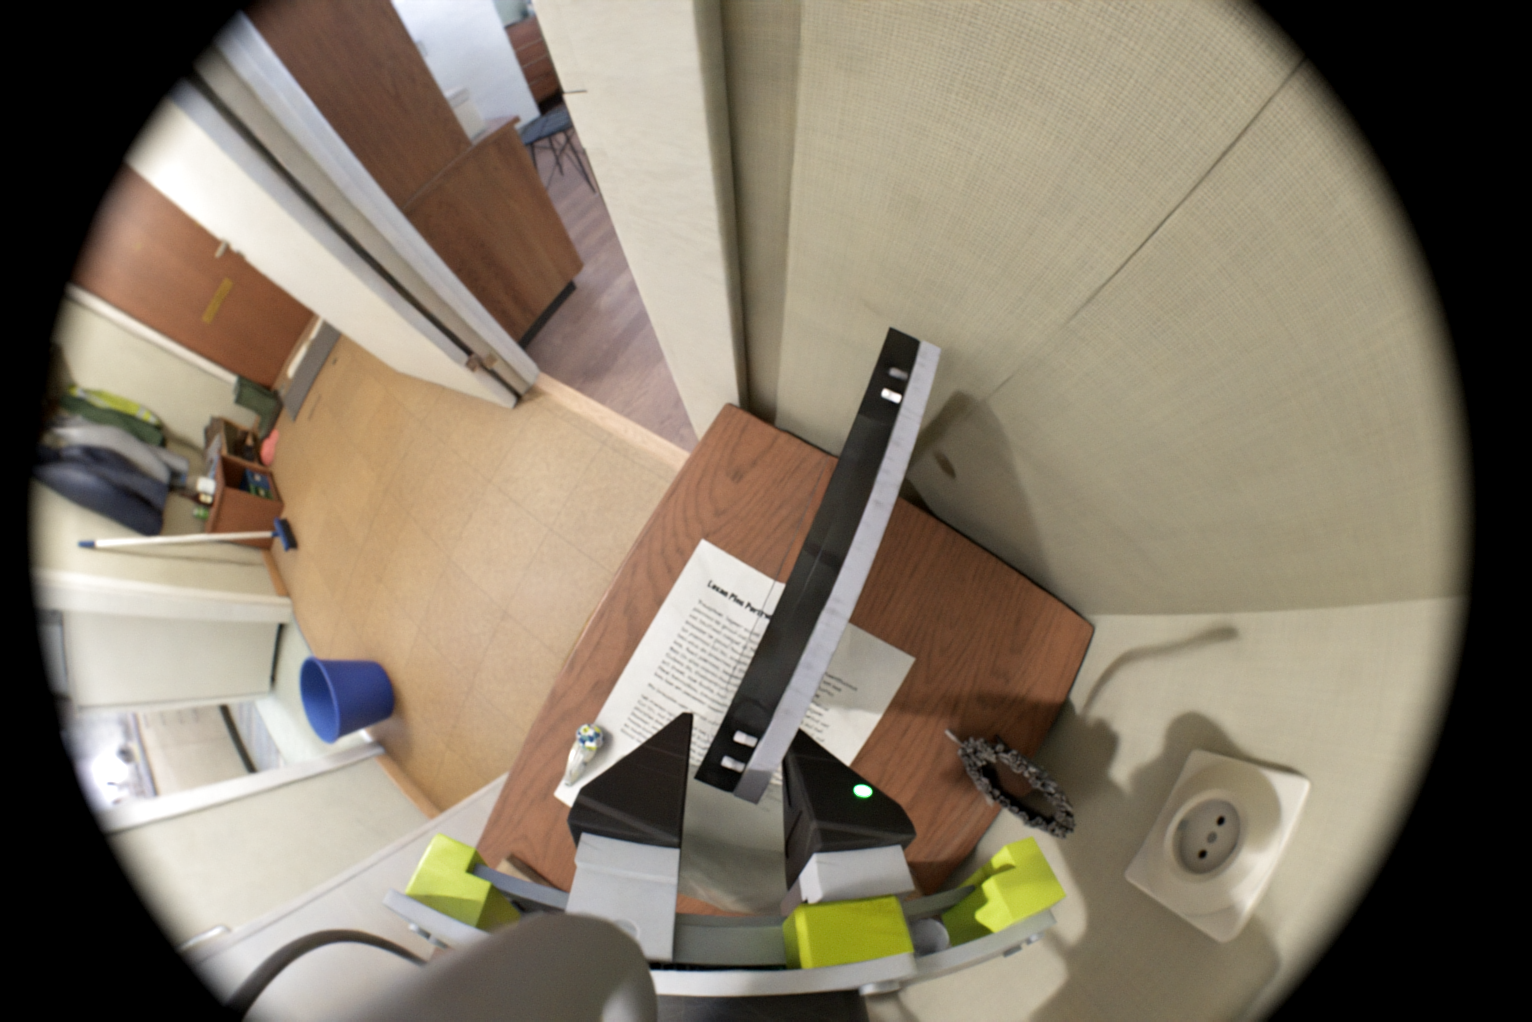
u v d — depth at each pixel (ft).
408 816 2.528
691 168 0.351
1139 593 0.636
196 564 1.769
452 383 3.609
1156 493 0.401
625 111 0.282
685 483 0.913
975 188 0.249
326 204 0.901
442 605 3.453
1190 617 0.525
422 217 1.817
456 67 2.630
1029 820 0.566
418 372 3.648
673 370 1.101
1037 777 0.490
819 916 0.164
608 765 0.788
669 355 1.015
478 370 3.087
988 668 0.815
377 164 1.150
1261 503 0.231
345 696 2.435
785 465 0.916
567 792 0.772
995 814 0.733
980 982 0.352
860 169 0.298
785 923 0.178
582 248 4.289
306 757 2.941
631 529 3.566
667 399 3.796
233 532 2.712
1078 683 0.816
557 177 4.755
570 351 3.952
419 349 2.678
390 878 0.931
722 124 0.289
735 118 0.290
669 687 0.825
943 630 0.838
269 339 3.752
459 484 3.700
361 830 1.840
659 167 0.364
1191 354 0.215
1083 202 0.188
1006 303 0.353
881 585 0.861
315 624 3.395
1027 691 0.798
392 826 2.223
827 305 0.543
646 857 0.209
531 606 3.447
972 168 0.231
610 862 0.197
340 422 3.987
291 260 1.189
